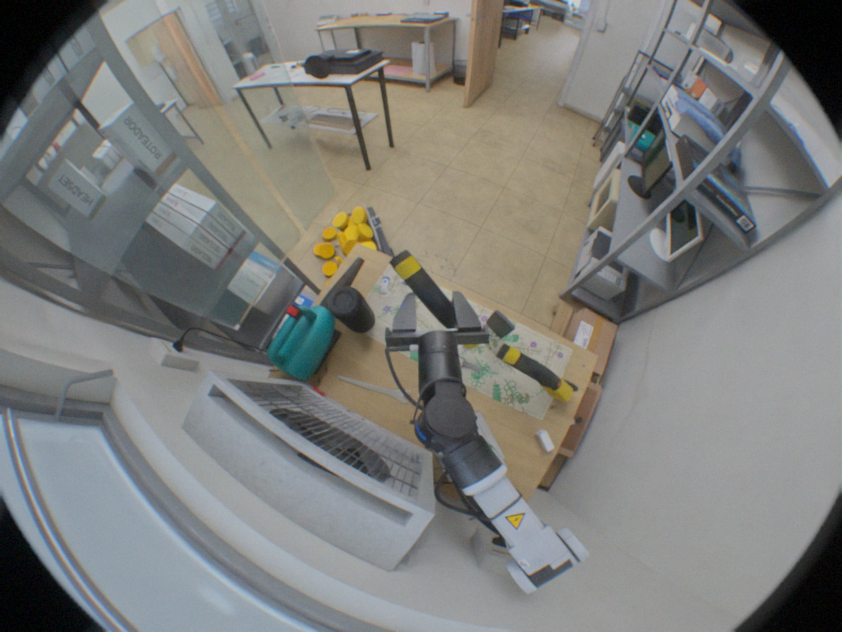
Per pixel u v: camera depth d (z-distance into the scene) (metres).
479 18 1.178
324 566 0.201
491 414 0.657
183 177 2.068
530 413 0.652
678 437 0.594
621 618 0.141
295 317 0.544
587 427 1.197
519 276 1.572
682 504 0.409
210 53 1.631
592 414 1.222
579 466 1.054
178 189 0.577
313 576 0.187
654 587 0.222
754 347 0.411
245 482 0.272
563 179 1.810
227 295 1.030
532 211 1.713
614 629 0.116
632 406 0.940
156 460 0.221
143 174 0.369
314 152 1.971
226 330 0.984
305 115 1.672
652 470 0.622
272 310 1.002
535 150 1.913
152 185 0.347
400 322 0.411
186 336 0.590
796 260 0.258
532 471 0.606
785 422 0.204
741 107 0.360
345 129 1.575
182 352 0.480
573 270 1.469
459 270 1.592
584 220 1.691
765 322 0.384
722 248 0.663
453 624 0.162
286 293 1.021
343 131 1.569
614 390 1.142
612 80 1.534
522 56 2.704
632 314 1.245
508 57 2.657
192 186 1.993
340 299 0.572
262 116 2.284
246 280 0.924
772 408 0.269
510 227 1.675
